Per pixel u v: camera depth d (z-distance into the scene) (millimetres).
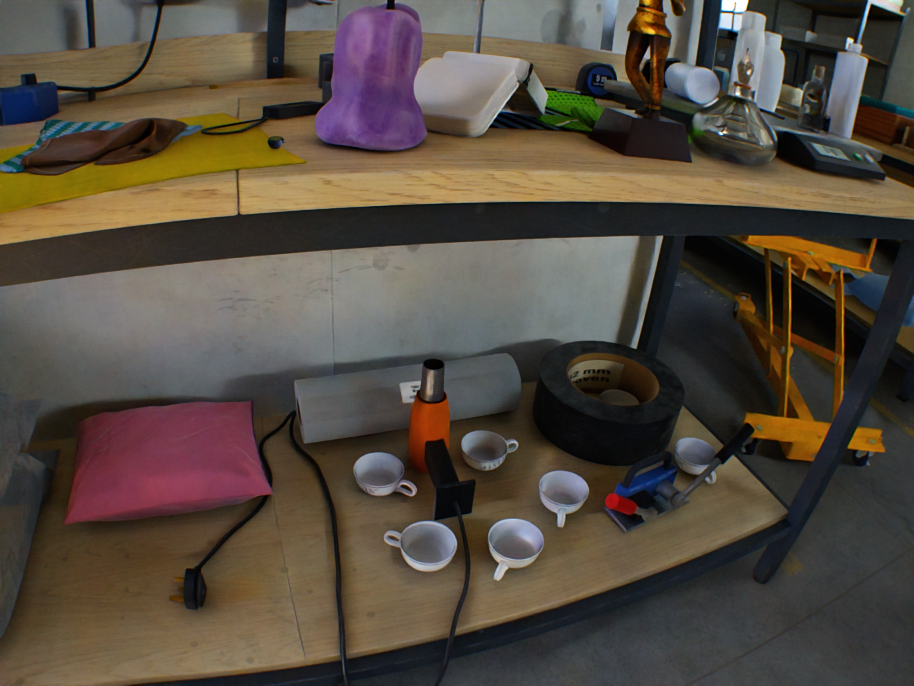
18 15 723
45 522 850
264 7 875
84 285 992
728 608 1076
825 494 1391
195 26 848
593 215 504
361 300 1231
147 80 834
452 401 1178
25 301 953
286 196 369
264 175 361
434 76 550
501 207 470
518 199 429
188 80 863
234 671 699
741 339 2162
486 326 1375
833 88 781
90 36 737
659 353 2010
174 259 397
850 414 902
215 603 790
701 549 967
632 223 523
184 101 702
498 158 446
